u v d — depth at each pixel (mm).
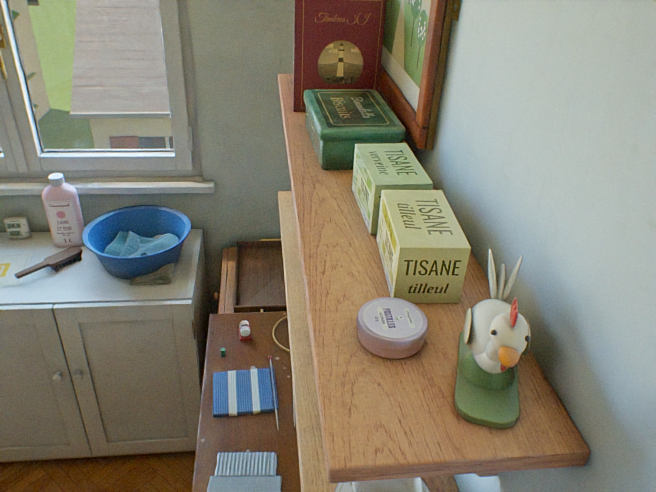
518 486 608
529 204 570
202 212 2082
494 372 479
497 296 534
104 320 1738
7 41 1718
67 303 1716
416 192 698
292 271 1231
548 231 533
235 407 1431
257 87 1860
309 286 648
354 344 568
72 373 1837
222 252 2182
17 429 1957
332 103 988
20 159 1907
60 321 1723
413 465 453
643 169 399
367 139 892
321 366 540
